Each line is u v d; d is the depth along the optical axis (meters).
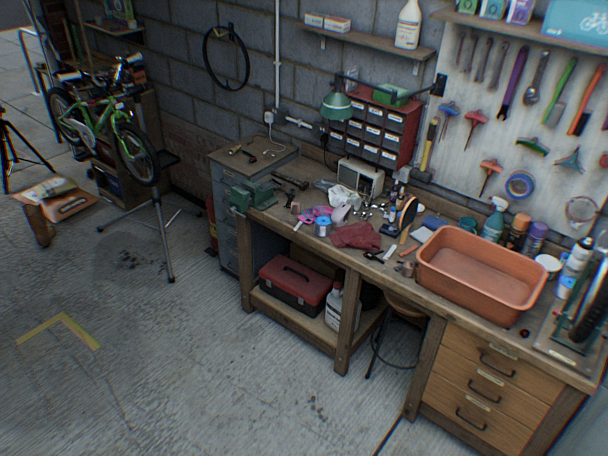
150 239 3.524
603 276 1.809
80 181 4.103
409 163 2.401
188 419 2.406
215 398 2.508
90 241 3.475
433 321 1.990
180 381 2.580
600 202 1.873
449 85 2.034
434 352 2.078
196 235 3.586
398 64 2.179
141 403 2.465
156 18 3.098
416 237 2.215
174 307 3.003
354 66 2.217
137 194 3.762
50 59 3.835
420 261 1.881
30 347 2.709
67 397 2.471
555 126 1.844
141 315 2.938
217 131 3.264
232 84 2.944
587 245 1.915
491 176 2.112
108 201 3.885
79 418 2.382
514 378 1.857
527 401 1.871
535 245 2.056
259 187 2.376
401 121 2.120
